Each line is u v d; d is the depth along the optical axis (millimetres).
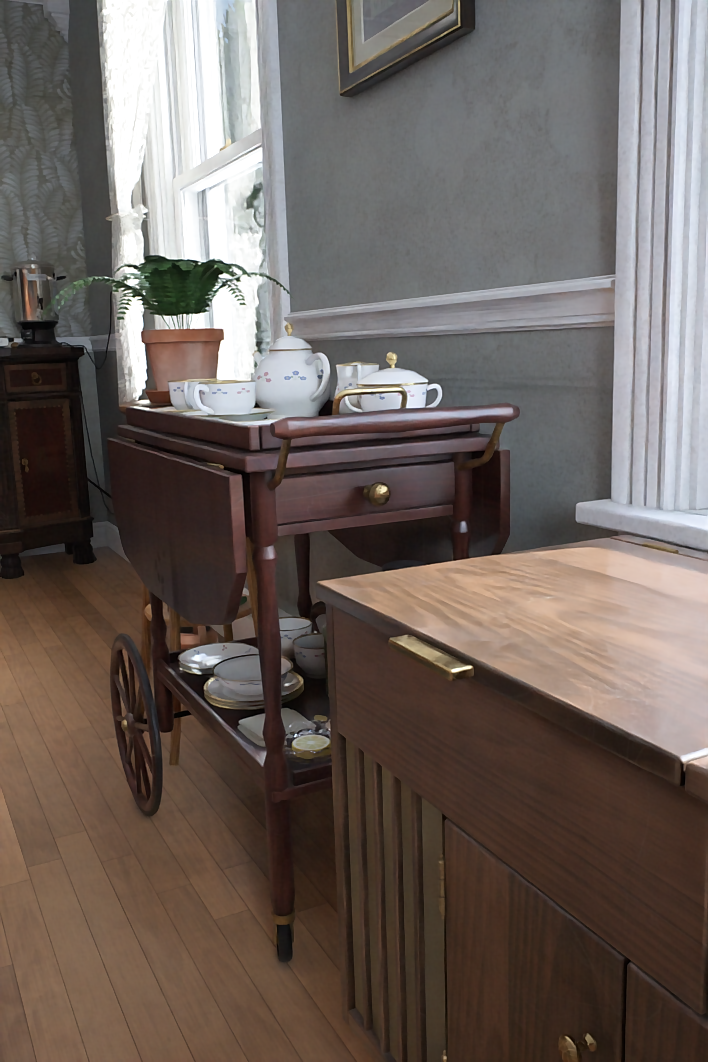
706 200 1115
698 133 1107
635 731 587
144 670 1649
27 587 3552
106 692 2419
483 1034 801
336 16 1768
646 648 743
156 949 1369
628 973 622
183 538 1332
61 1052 1173
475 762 761
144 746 1710
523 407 1451
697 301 1144
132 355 3029
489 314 1486
